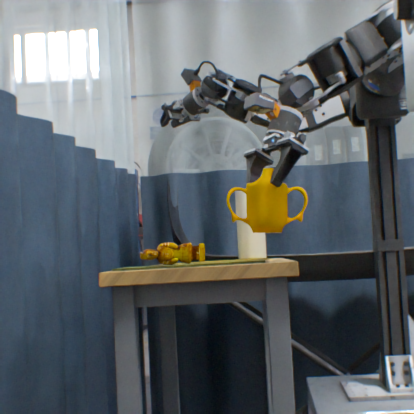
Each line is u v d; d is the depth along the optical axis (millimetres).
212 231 2957
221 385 2914
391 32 1356
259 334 2957
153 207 3012
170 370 1954
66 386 1855
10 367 1353
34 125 1666
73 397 1873
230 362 2894
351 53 1362
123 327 1327
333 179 2959
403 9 992
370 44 1351
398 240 1693
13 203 1397
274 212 1306
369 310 2892
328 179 2966
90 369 2100
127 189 2710
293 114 1353
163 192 2972
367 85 1622
